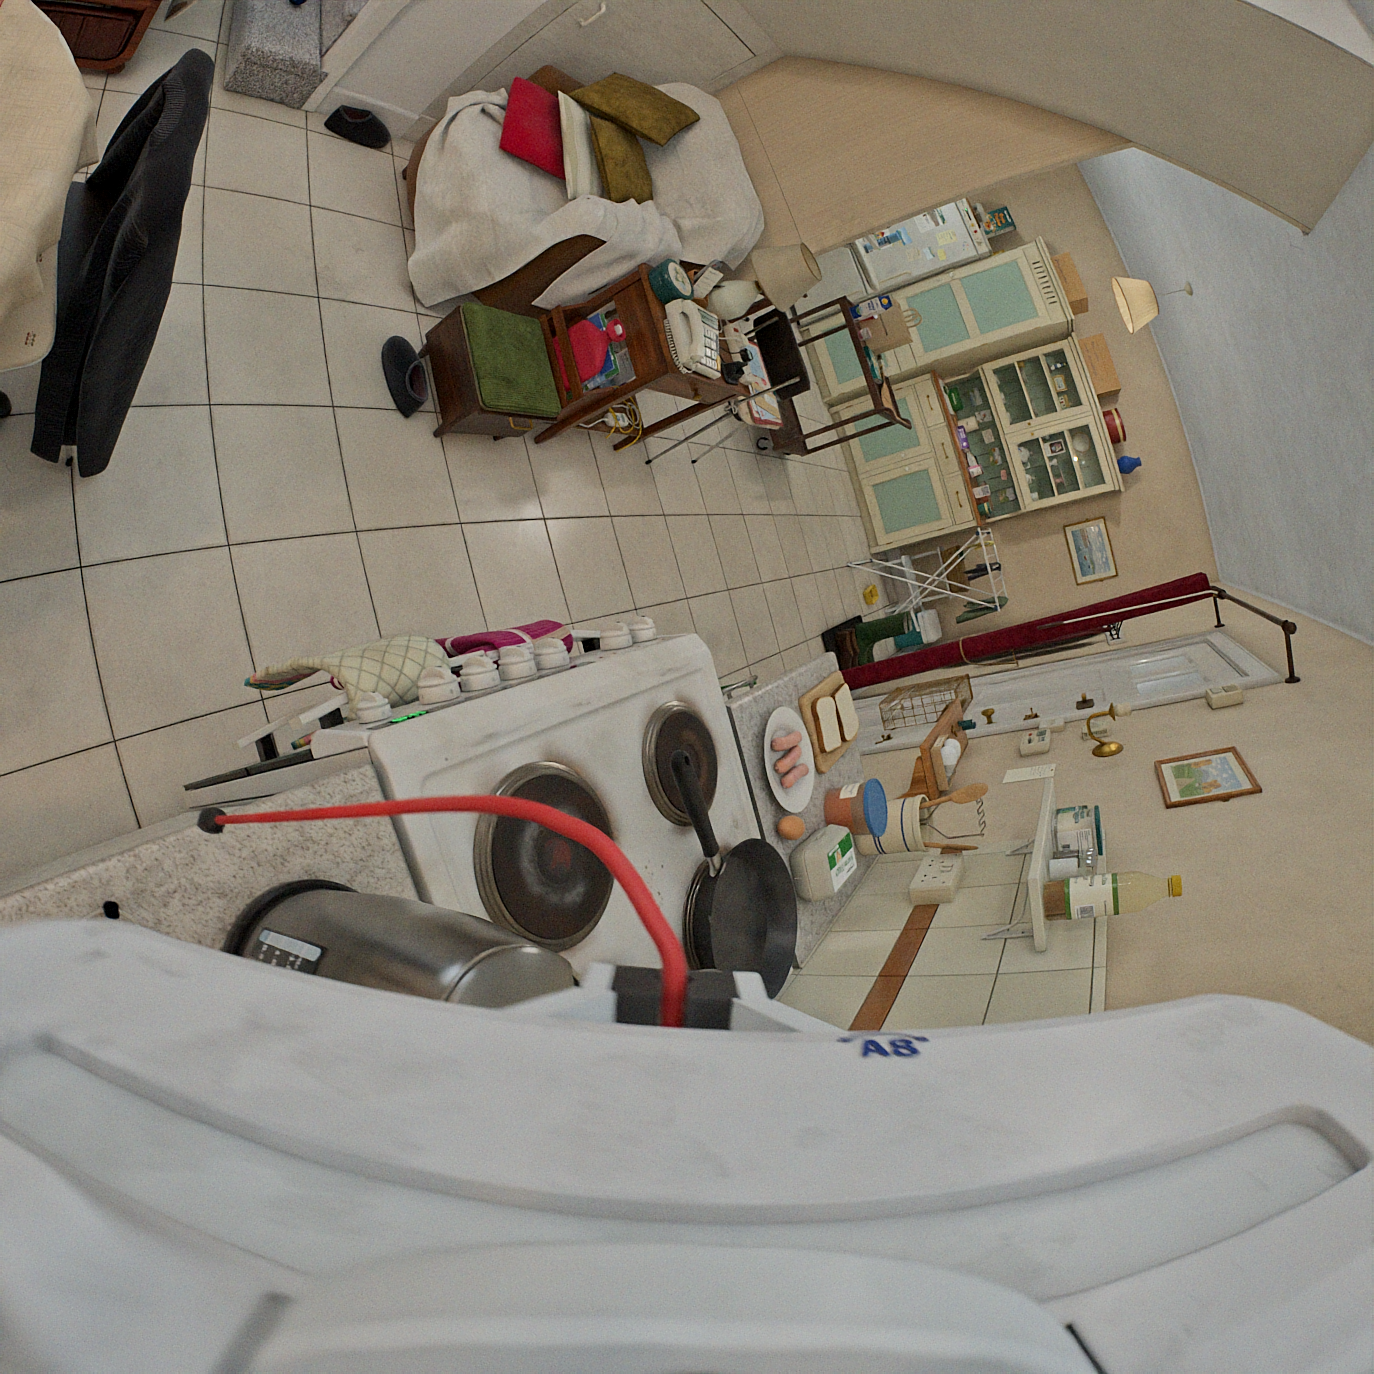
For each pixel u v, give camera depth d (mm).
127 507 1057
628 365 2284
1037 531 4697
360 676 732
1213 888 899
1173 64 906
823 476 4449
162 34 937
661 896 869
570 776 761
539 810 146
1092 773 1596
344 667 729
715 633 2904
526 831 689
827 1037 80
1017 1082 65
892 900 1291
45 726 875
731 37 1682
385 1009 74
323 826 514
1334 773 1030
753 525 3402
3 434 807
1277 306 1643
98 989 57
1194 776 1324
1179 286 2779
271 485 1362
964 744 2177
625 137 1650
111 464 1025
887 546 4895
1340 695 1369
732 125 2005
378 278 1671
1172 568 4201
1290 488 2160
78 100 378
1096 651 3068
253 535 1314
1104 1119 54
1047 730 1981
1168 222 2458
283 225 1390
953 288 4064
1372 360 1123
